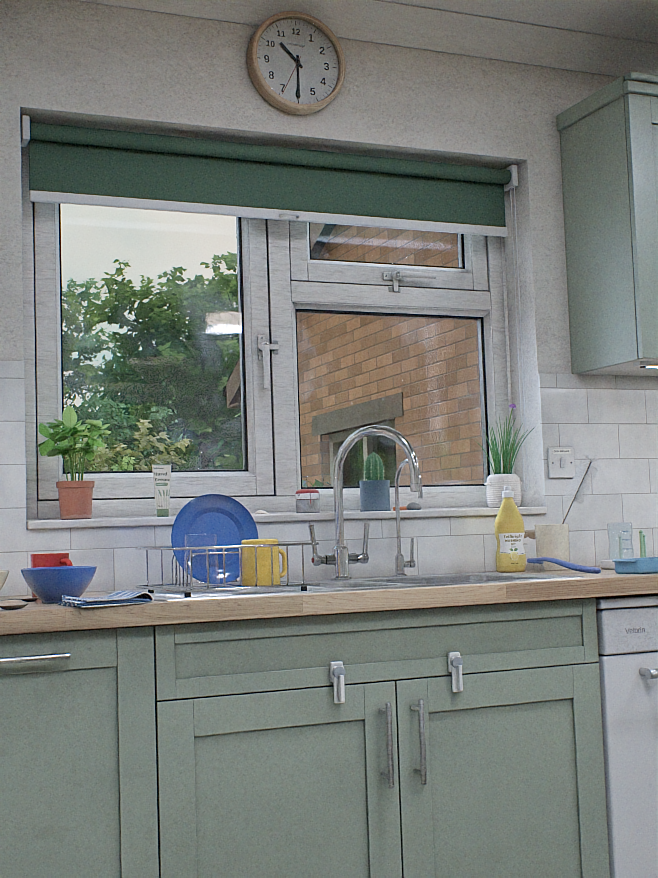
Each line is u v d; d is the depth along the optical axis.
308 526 2.889
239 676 2.308
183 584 2.597
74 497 2.781
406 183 3.299
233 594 2.507
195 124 2.988
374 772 2.399
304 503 3.017
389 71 3.217
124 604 2.190
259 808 2.309
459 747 2.487
